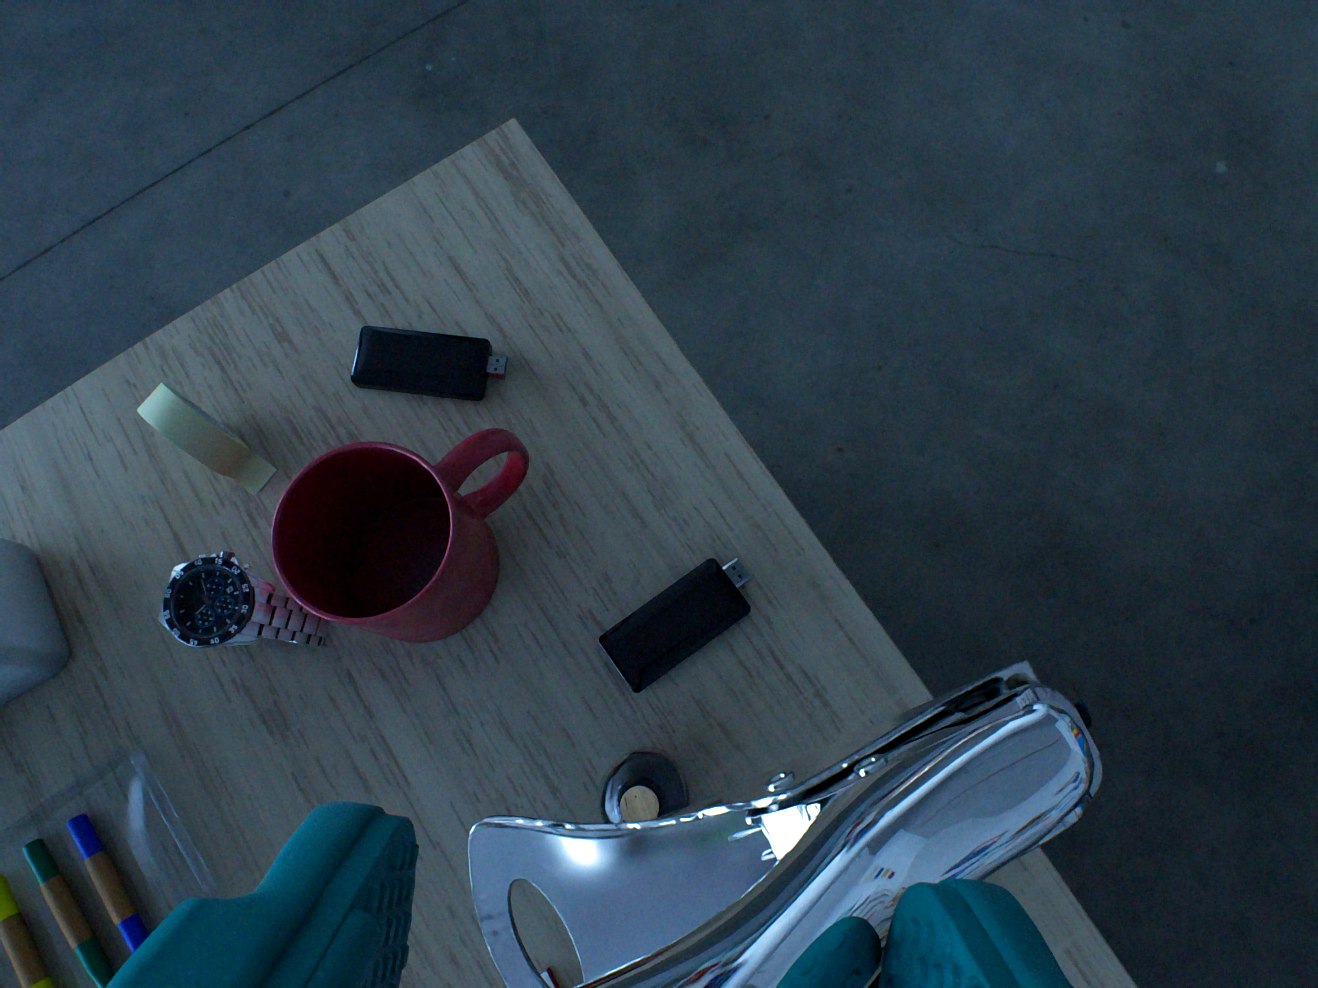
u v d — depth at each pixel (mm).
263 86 1693
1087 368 1476
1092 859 1304
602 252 522
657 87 1643
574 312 515
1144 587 1390
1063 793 125
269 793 462
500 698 466
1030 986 79
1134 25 1624
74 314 1603
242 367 518
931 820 119
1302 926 1265
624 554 480
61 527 502
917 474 1451
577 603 476
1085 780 126
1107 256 1520
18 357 1590
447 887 447
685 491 487
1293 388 1449
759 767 452
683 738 457
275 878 83
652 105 1635
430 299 521
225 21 1736
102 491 505
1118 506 1421
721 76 1642
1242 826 1301
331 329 520
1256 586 1380
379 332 506
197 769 467
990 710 129
